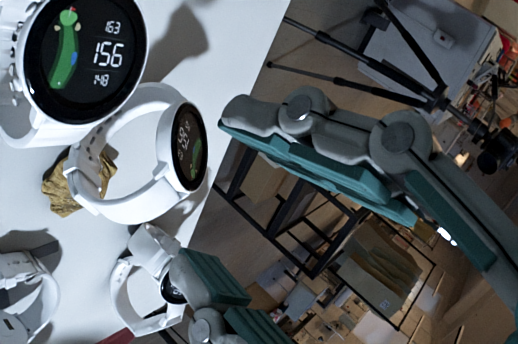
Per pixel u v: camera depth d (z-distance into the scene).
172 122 0.161
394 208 0.102
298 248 5.479
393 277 3.379
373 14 2.198
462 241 0.064
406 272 3.395
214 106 0.282
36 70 0.086
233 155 2.189
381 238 3.625
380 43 2.362
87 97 0.105
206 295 0.116
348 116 0.094
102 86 0.108
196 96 0.258
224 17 0.225
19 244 0.213
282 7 0.260
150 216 0.174
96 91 0.107
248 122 0.110
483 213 0.065
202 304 0.116
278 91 2.089
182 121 0.172
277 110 0.106
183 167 0.173
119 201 0.161
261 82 1.901
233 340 0.104
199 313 0.115
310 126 0.096
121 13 0.102
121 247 0.310
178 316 0.308
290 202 1.840
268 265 4.745
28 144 0.106
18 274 0.195
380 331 9.278
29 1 0.120
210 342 0.109
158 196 0.167
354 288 3.342
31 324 0.233
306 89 0.100
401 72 1.255
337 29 2.109
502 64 5.687
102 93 0.109
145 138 0.247
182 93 0.245
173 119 0.161
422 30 2.161
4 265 0.193
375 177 0.086
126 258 0.312
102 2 0.095
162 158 0.161
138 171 0.263
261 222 3.379
